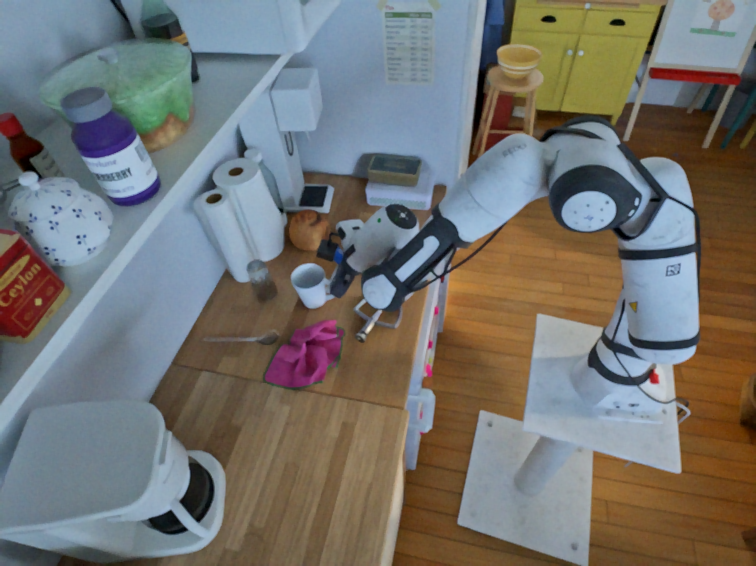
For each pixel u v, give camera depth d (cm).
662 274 69.3
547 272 239.0
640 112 339.3
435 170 145.6
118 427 66.6
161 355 104.7
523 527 159.2
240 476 89.9
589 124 66.3
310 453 92.3
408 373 103.4
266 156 126.1
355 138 143.0
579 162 60.2
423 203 138.0
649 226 63.5
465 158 263.0
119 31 79.3
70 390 79.7
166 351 106.4
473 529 160.1
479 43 212.0
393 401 99.0
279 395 101.3
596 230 61.7
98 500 59.8
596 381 98.2
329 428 95.6
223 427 96.9
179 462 70.0
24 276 39.5
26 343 41.1
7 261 37.7
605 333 92.5
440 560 155.1
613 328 89.4
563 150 64.2
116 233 50.7
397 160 140.7
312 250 129.4
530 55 247.6
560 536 156.6
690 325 71.2
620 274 235.4
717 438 176.7
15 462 63.7
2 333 39.8
